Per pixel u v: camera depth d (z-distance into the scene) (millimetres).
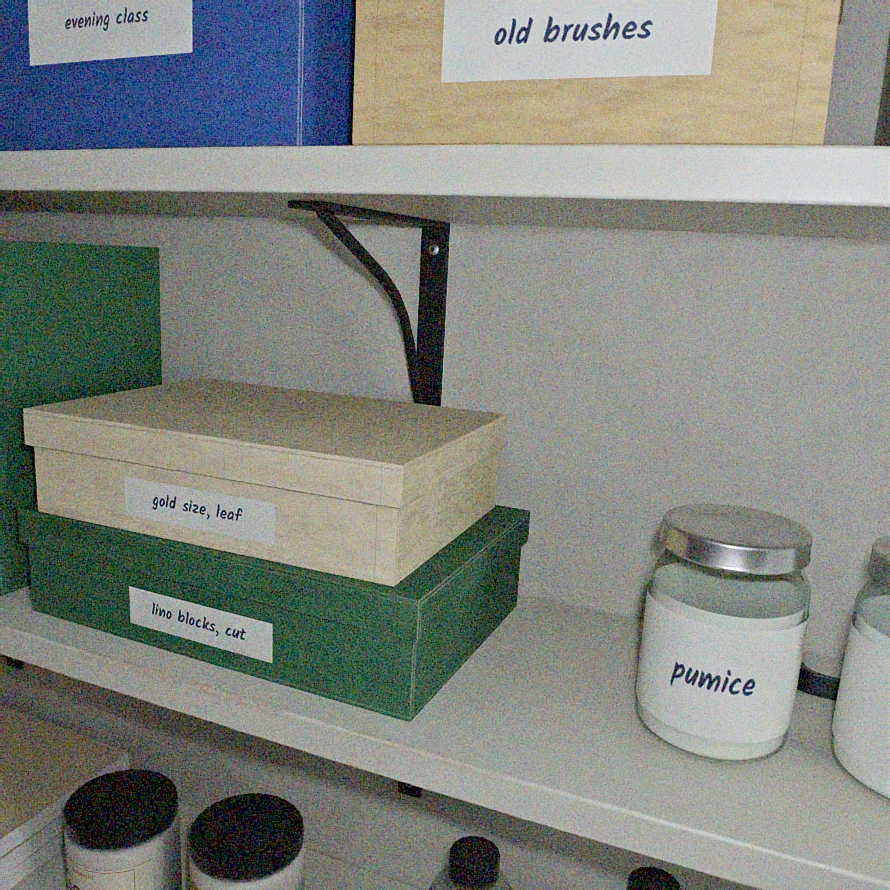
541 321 593
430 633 460
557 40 351
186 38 421
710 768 421
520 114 363
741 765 425
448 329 622
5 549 578
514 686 496
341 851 758
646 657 444
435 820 710
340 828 753
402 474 427
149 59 433
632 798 394
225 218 681
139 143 445
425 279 617
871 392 518
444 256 608
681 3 330
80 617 542
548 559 625
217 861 602
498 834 687
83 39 448
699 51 331
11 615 552
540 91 358
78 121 460
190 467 478
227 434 477
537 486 617
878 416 519
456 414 578
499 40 361
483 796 414
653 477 582
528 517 597
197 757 807
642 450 582
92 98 453
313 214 583
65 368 608
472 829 697
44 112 469
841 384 524
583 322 582
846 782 414
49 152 447
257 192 403
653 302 560
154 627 516
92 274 619
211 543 487
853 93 492
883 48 481
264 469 459
